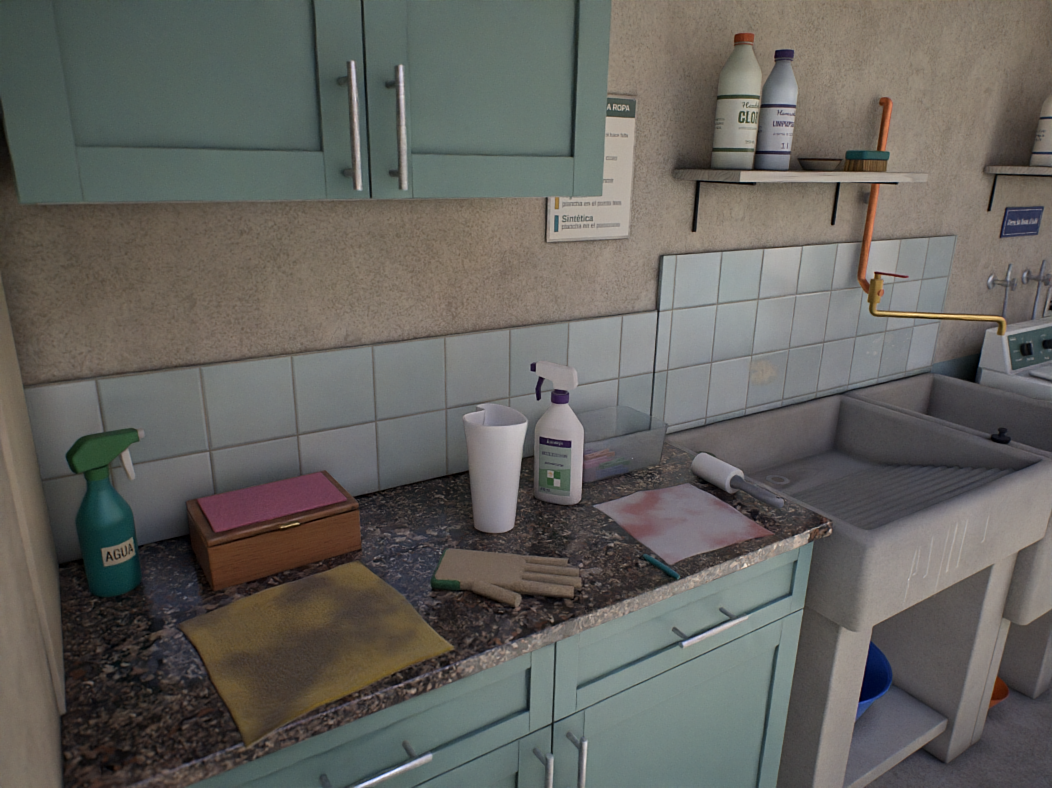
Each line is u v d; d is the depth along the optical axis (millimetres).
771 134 1626
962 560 1568
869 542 1359
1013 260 2595
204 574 1165
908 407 2389
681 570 1202
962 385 2351
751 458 2016
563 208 1517
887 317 2245
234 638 1007
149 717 869
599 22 1113
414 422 1461
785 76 1597
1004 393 2254
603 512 1393
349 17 921
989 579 1807
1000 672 2296
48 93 781
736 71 1519
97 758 809
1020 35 2247
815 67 1811
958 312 2489
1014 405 2225
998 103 2282
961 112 2190
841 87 1880
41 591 837
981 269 2494
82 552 1082
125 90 823
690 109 1636
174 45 837
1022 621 1876
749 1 1644
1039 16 2275
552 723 1142
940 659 1946
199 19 843
